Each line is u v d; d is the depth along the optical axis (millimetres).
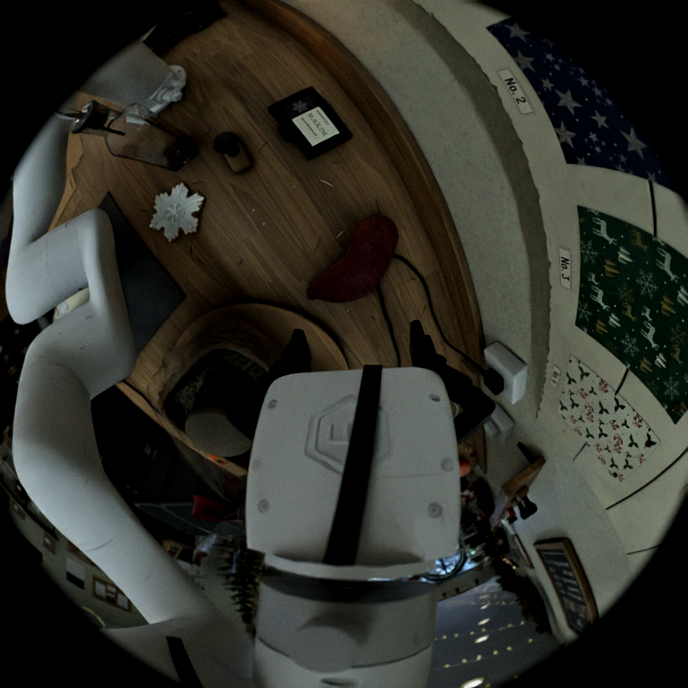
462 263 318
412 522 67
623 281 70
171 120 164
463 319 421
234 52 110
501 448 610
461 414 120
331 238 334
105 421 1056
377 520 69
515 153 113
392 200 316
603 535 104
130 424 1280
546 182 95
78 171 122
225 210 278
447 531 63
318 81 186
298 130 224
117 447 1056
